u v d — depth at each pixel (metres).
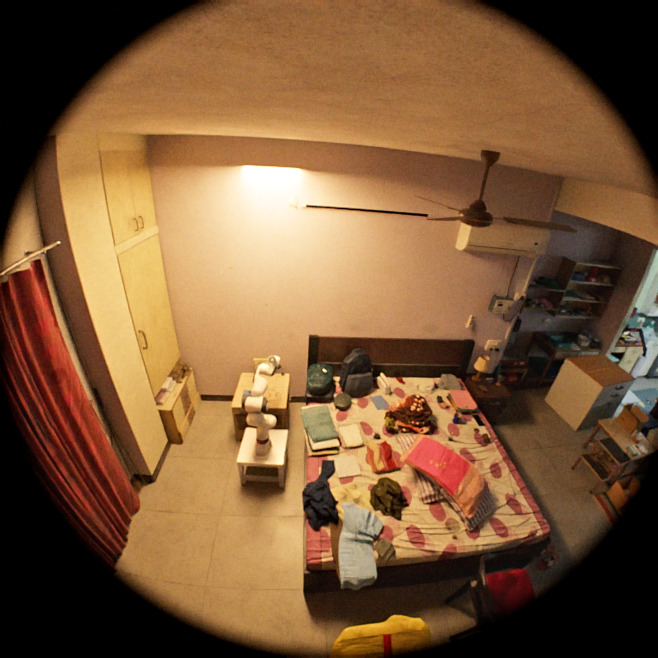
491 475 2.513
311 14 0.248
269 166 2.520
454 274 3.144
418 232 2.901
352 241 2.892
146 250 2.492
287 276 3.009
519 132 0.771
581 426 3.652
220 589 1.951
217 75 0.491
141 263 2.424
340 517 2.086
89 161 1.646
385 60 0.370
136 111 0.908
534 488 2.911
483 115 0.639
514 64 0.303
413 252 2.994
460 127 0.872
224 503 2.579
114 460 2.096
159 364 2.823
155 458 2.703
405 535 2.030
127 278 2.226
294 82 0.534
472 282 3.206
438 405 3.271
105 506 1.958
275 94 0.656
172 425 2.931
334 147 2.491
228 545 2.260
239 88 0.601
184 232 2.718
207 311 3.120
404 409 2.986
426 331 3.461
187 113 1.012
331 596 2.004
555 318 4.516
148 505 2.444
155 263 2.671
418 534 2.040
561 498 2.792
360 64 0.399
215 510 2.509
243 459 2.600
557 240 3.891
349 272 3.041
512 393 4.297
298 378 3.639
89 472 1.793
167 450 2.951
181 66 0.424
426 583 2.115
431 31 0.261
